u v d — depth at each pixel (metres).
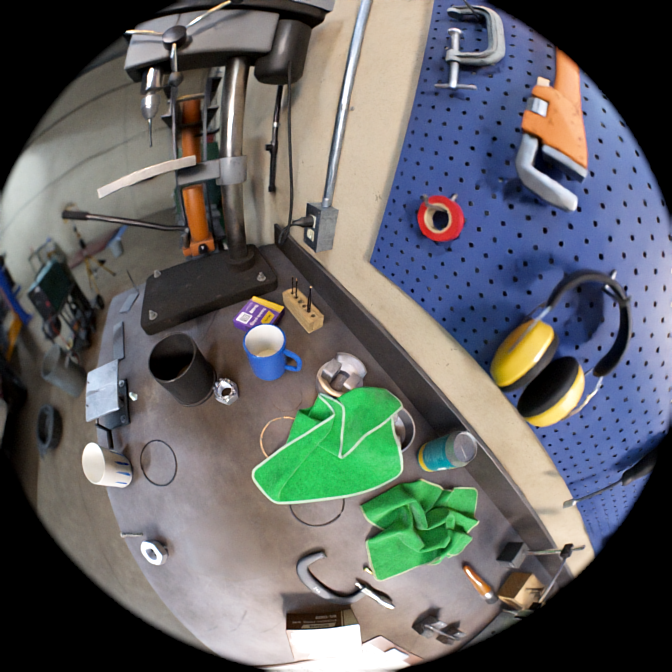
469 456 0.227
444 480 0.288
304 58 0.186
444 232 0.216
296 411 0.368
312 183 0.486
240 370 0.405
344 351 0.483
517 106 0.063
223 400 0.332
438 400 0.337
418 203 0.254
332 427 0.348
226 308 0.517
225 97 0.211
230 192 0.400
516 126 0.083
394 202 0.288
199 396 0.325
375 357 0.473
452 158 0.191
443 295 0.280
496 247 0.185
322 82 0.268
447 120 0.147
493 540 0.157
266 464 0.285
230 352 0.430
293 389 0.399
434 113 0.153
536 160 0.090
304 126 0.402
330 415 0.351
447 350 0.329
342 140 0.329
